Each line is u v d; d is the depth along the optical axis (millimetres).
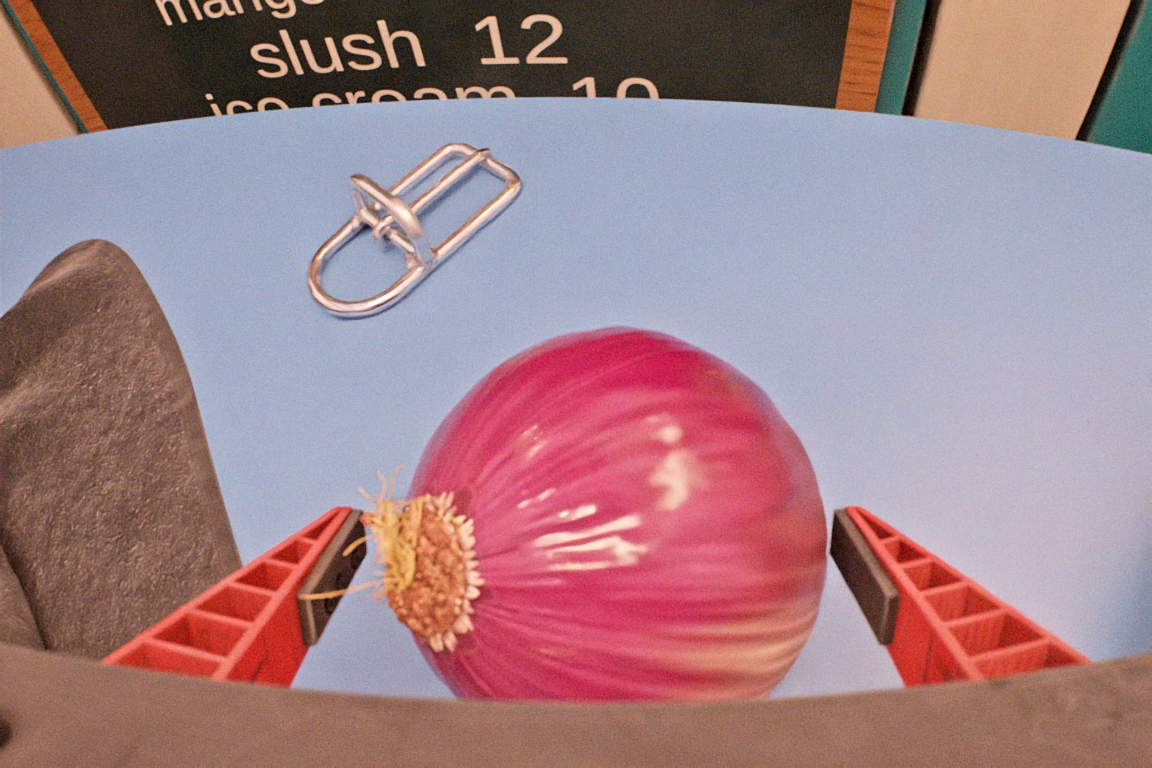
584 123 261
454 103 272
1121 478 187
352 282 238
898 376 207
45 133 459
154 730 51
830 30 336
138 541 201
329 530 132
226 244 252
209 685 57
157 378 226
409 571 120
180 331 236
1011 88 352
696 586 116
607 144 255
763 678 125
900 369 208
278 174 265
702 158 249
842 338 214
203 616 101
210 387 225
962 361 208
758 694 128
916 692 56
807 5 327
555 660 115
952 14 324
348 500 205
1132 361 202
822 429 202
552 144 257
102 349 234
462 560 121
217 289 243
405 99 409
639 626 114
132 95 414
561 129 260
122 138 289
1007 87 352
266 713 54
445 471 128
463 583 117
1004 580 179
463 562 118
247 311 237
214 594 108
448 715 55
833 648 176
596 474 118
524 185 250
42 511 208
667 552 115
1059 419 197
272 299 238
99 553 200
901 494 192
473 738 53
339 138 270
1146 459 188
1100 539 180
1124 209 229
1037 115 363
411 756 51
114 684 55
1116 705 50
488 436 127
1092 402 198
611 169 250
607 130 258
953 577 112
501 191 244
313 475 209
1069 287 216
